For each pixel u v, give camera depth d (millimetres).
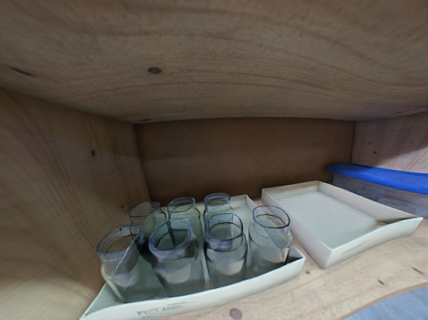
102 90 125
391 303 184
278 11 57
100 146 214
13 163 97
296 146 482
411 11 64
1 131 95
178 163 408
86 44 64
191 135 394
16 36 61
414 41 81
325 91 182
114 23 55
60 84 95
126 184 292
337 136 517
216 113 330
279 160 481
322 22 62
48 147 119
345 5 54
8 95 100
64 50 66
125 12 51
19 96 104
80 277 133
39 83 92
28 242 100
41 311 107
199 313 139
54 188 122
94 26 55
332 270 173
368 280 147
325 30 67
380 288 138
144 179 392
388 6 59
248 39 81
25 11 52
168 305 126
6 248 92
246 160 453
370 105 237
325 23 62
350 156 570
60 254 118
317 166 532
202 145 409
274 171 489
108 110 196
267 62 113
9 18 56
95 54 72
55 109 128
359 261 175
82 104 146
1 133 94
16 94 103
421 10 65
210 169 435
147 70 109
